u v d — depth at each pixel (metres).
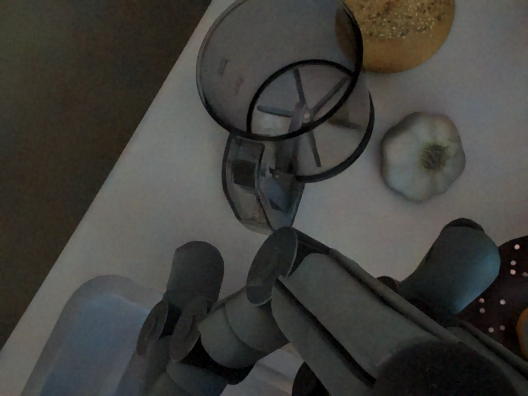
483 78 0.395
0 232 0.683
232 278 0.404
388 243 0.383
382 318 0.097
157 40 0.766
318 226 0.398
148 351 0.163
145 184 0.441
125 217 0.438
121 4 0.691
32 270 0.752
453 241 0.146
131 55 0.738
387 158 0.361
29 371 0.426
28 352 0.430
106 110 0.741
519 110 0.383
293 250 0.123
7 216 0.681
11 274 0.725
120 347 0.403
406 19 0.384
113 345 0.396
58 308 0.433
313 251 0.125
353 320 0.100
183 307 0.172
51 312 0.433
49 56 0.637
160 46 0.775
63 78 0.665
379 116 0.407
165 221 0.429
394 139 0.357
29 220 0.712
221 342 0.139
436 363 0.081
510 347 0.312
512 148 0.378
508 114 0.384
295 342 0.111
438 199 0.382
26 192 0.689
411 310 0.099
